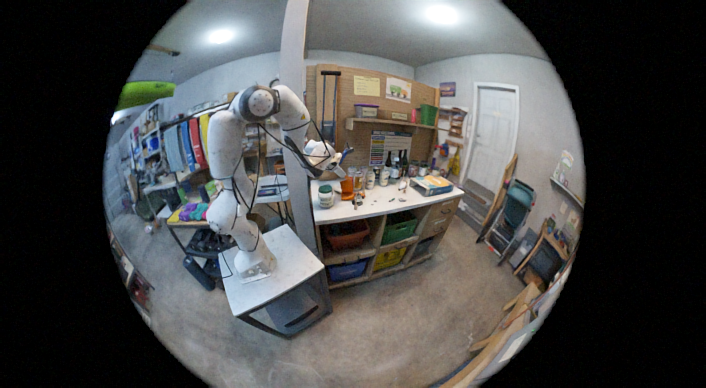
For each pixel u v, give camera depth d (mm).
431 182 980
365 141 1121
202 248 771
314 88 856
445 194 952
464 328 540
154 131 1270
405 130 1124
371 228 1038
